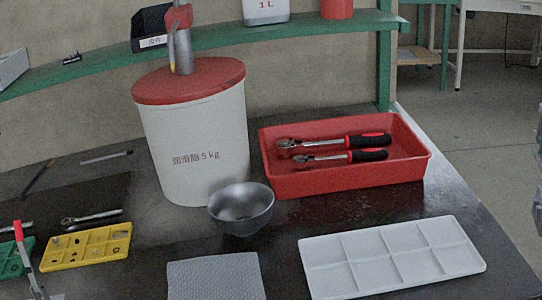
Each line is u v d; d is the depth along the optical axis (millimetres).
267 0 865
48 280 699
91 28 893
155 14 914
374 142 979
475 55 4108
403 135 978
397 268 692
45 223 833
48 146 1046
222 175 825
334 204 842
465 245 740
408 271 698
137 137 1110
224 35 859
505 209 2242
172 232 793
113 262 734
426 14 3751
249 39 868
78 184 946
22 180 988
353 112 1157
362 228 786
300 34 886
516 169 2547
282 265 720
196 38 862
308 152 988
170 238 780
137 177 950
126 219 830
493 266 703
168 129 736
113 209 858
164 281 697
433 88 3533
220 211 793
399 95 3408
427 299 656
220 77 737
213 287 677
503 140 2830
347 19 920
